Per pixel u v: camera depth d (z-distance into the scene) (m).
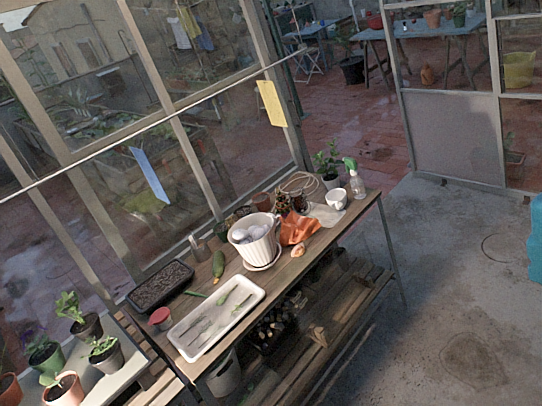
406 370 1.876
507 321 1.967
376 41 7.710
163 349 1.348
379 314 2.188
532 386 1.682
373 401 1.789
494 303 2.072
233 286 1.529
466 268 2.318
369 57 6.827
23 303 3.087
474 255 2.389
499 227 2.541
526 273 2.186
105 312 1.586
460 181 2.994
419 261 2.455
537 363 1.759
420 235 2.656
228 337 1.325
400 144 3.831
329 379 1.931
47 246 3.788
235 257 1.687
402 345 1.993
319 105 5.344
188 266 1.621
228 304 1.455
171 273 1.618
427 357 1.907
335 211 1.796
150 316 1.503
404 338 2.024
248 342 1.842
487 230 2.544
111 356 1.173
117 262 3.261
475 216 2.686
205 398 1.268
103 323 1.408
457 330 1.991
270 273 1.547
